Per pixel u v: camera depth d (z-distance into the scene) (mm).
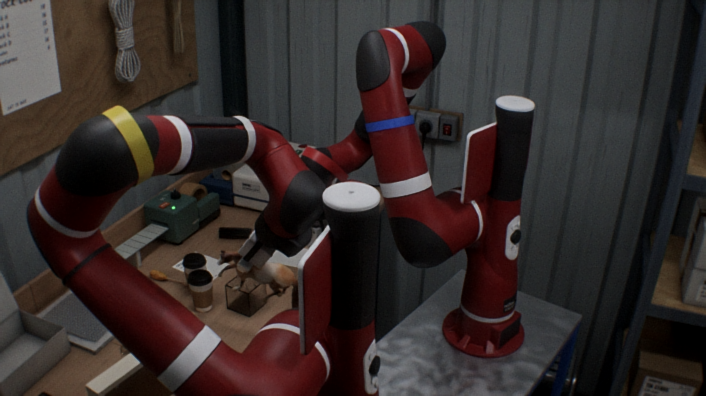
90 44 1739
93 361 1484
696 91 1409
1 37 1437
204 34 2273
